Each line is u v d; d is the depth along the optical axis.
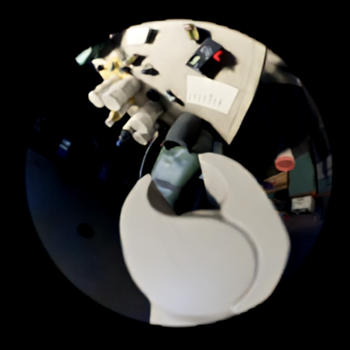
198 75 0.146
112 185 3.050
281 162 0.679
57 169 1.295
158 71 0.154
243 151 1.285
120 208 2.669
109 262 0.586
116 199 2.862
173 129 0.244
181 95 0.236
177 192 0.297
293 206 0.477
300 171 0.447
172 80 0.184
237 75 0.099
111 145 1.526
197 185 0.341
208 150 0.307
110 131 1.180
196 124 0.276
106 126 1.024
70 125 1.554
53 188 0.692
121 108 0.266
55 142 1.071
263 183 1.486
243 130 0.918
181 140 0.247
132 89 0.238
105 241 0.944
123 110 0.281
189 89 0.203
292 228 0.438
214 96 0.197
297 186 0.475
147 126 0.502
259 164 1.318
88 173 3.307
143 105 0.330
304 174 0.362
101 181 3.230
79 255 0.308
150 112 0.370
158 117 0.392
